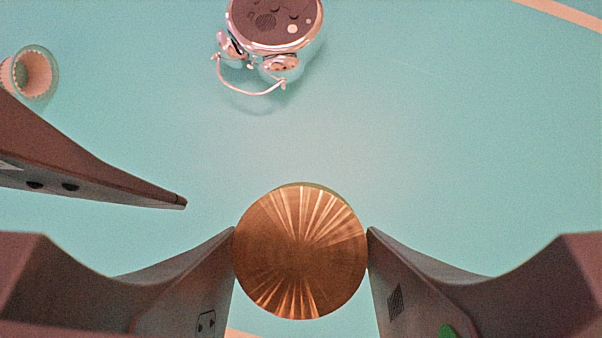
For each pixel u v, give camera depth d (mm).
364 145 444
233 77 463
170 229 420
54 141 88
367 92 460
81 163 95
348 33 479
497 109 456
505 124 452
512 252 415
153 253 413
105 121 450
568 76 470
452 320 69
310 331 395
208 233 419
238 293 404
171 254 413
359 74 465
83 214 423
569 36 486
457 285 69
